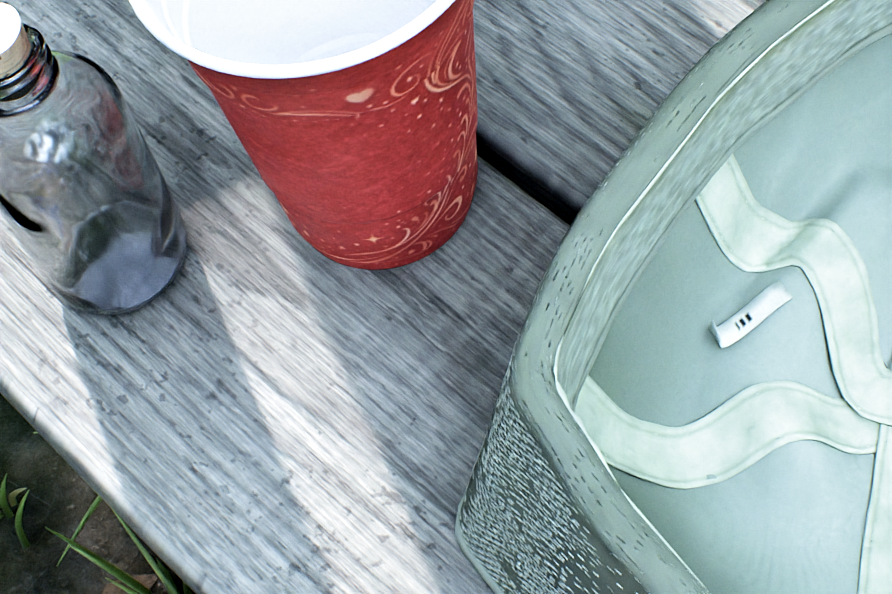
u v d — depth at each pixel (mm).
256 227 435
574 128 437
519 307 414
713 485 371
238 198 440
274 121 353
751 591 355
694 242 372
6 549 1207
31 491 1227
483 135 442
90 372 422
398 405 406
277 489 400
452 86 365
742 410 370
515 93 445
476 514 367
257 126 359
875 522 366
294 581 388
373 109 349
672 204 353
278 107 344
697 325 377
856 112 389
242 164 445
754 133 375
